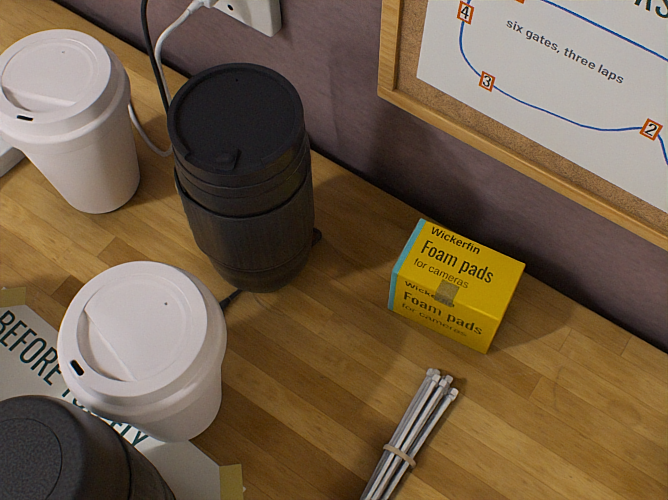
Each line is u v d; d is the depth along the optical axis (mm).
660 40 371
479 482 511
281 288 578
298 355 553
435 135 551
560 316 566
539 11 401
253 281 543
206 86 460
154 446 523
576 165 472
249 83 461
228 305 572
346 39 530
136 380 418
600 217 511
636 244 509
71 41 526
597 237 528
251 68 462
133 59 684
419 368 548
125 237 599
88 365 417
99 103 506
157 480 451
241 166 433
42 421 363
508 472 514
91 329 433
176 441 517
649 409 533
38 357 553
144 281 441
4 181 624
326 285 579
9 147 614
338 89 580
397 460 506
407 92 518
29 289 579
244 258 509
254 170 431
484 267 518
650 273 523
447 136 544
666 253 498
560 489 508
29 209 612
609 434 525
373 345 556
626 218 475
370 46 520
